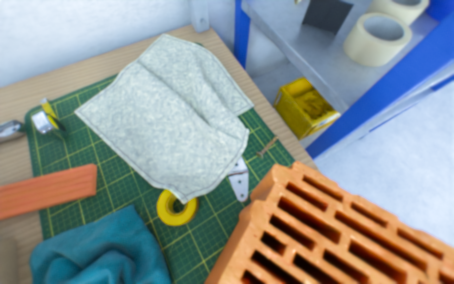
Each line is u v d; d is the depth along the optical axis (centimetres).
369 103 29.9
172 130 36.8
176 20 52.1
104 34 46.4
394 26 37.0
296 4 47.5
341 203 14.7
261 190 21.4
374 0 42.2
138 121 37.7
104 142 36.2
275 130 37.5
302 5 47.3
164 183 30.1
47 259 27.0
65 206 31.1
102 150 35.5
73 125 37.9
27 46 41.1
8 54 40.7
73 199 31.0
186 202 28.6
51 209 30.9
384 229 13.9
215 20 57.8
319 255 13.2
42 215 30.5
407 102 82.7
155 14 48.2
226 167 33.3
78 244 25.7
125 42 50.3
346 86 35.9
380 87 27.3
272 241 17.8
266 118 38.7
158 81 40.2
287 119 75.5
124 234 27.1
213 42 48.8
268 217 14.3
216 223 29.9
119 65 45.4
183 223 28.0
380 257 13.6
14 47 40.2
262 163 34.2
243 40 61.5
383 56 35.6
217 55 46.7
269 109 39.7
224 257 18.5
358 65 38.3
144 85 40.0
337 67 38.1
